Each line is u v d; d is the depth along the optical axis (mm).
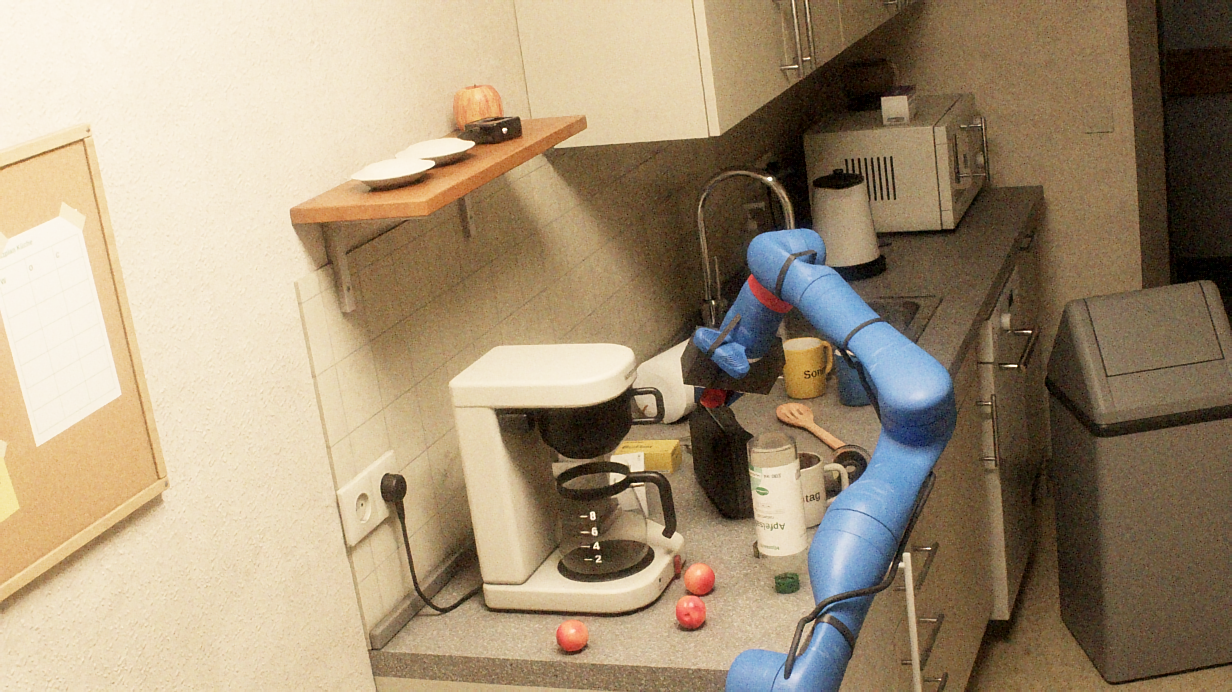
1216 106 6366
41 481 1689
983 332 3619
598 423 2263
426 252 2483
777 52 3065
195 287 1963
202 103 1979
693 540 2523
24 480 1666
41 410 1691
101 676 1787
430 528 2478
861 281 3771
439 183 2167
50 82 1727
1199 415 3478
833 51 3451
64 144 1725
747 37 2894
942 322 3393
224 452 2011
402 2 2439
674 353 3037
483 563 2356
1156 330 3541
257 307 2082
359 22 2324
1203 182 6477
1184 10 6294
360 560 2289
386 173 2163
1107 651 3644
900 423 1993
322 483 2216
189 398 1948
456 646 2288
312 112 2208
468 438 2297
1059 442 3787
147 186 1880
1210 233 6530
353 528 2256
